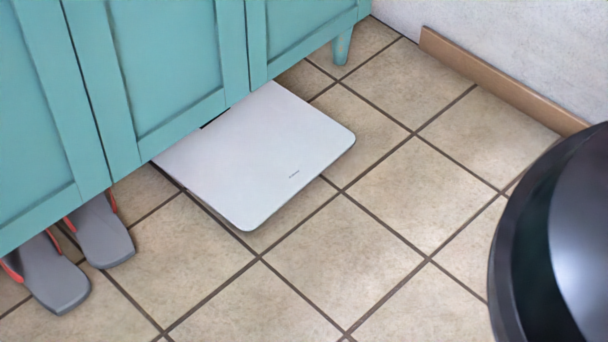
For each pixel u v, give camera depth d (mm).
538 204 710
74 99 1108
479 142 1523
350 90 1614
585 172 700
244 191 1411
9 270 1291
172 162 1453
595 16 1345
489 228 1394
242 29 1290
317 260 1348
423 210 1418
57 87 1073
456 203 1429
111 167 1247
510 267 704
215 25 1246
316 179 1462
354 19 1523
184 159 1458
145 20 1132
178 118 1300
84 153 1185
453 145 1518
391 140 1525
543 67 1487
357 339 1255
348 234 1383
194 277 1325
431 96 1603
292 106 1547
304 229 1389
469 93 1609
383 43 1705
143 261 1344
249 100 1557
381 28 1736
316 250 1361
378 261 1348
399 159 1495
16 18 976
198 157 1461
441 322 1275
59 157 1163
